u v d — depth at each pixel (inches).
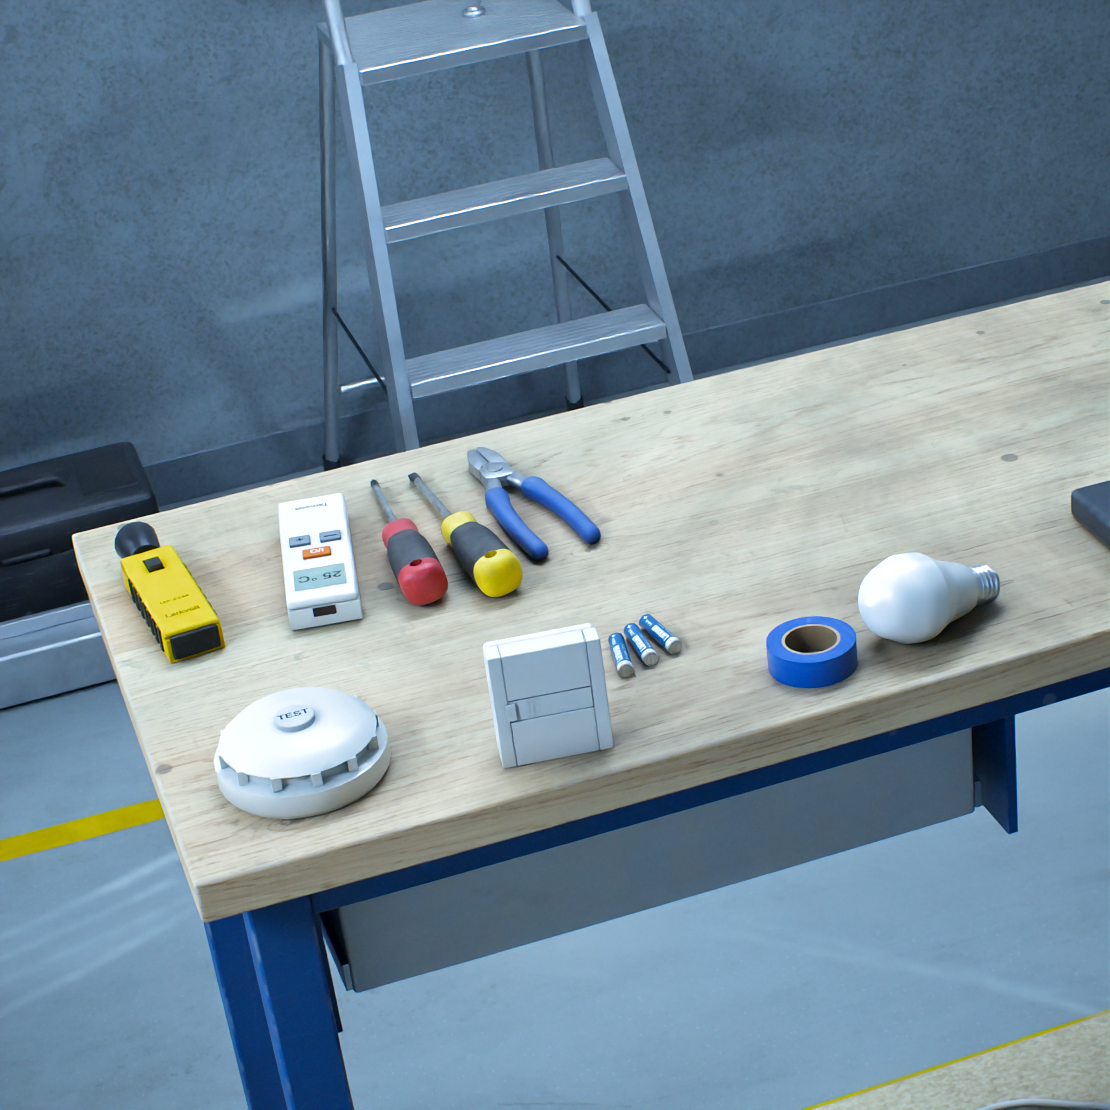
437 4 137.04
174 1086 108.63
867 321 167.16
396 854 61.32
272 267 152.94
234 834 61.61
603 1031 108.80
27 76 143.16
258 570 73.19
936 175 164.33
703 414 78.73
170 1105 107.55
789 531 71.65
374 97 150.27
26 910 121.23
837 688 64.28
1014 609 66.61
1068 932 110.92
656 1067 106.35
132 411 154.14
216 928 81.06
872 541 70.62
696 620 67.98
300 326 155.18
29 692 137.41
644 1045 107.69
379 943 66.70
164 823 126.52
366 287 155.42
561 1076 106.53
